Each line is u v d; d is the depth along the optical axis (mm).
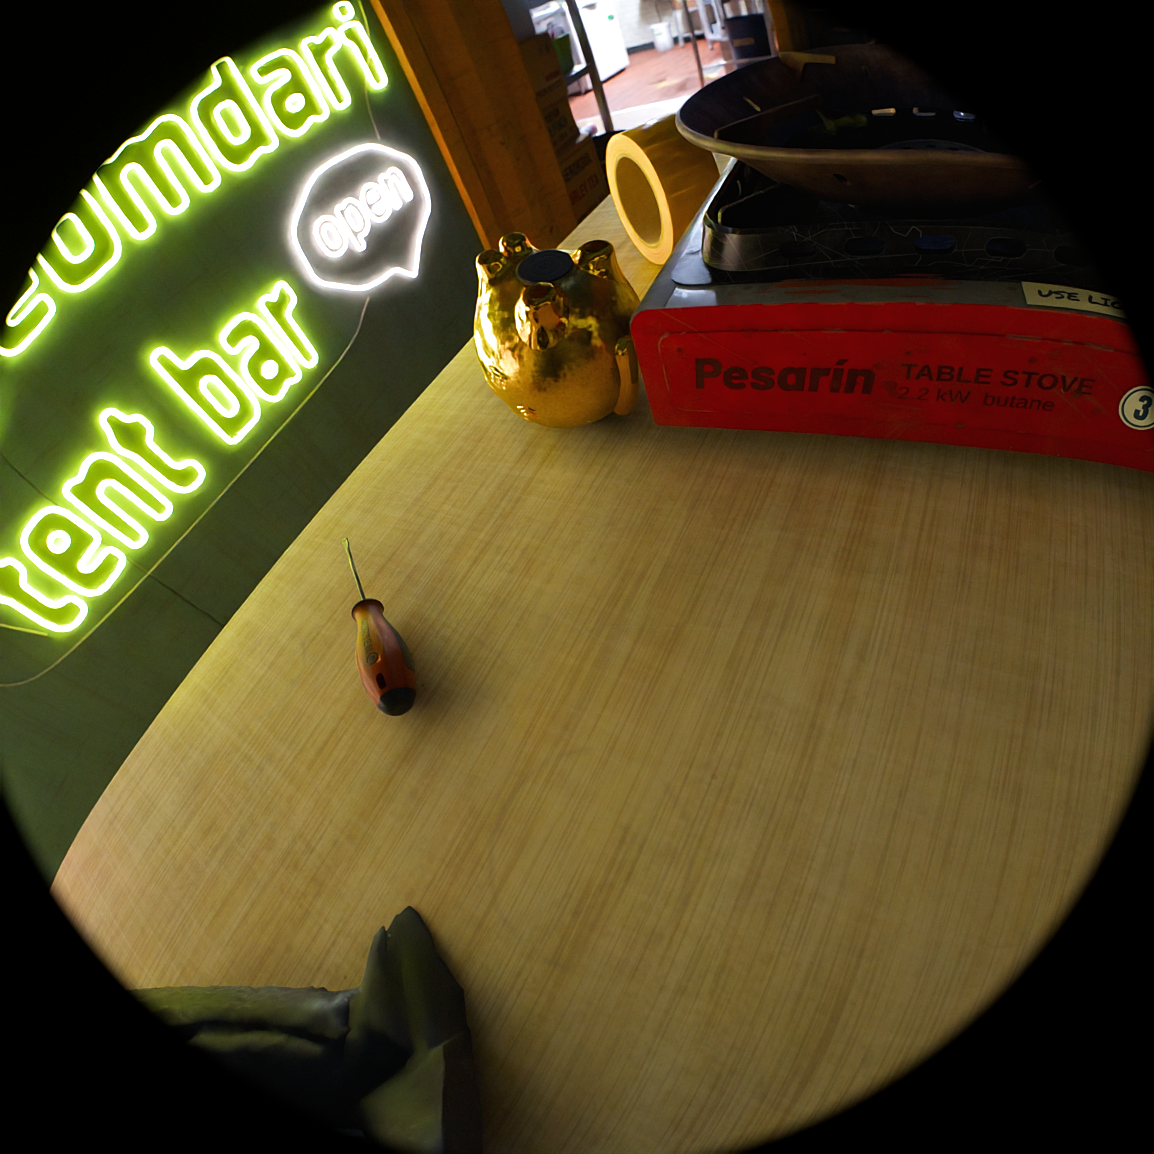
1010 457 239
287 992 175
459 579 313
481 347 310
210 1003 161
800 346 234
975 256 194
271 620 350
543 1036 169
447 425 419
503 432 388
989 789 168
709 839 191
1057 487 222
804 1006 151
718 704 220
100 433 756
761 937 167
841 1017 145
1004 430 219
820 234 219
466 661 276
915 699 195
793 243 262
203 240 807
